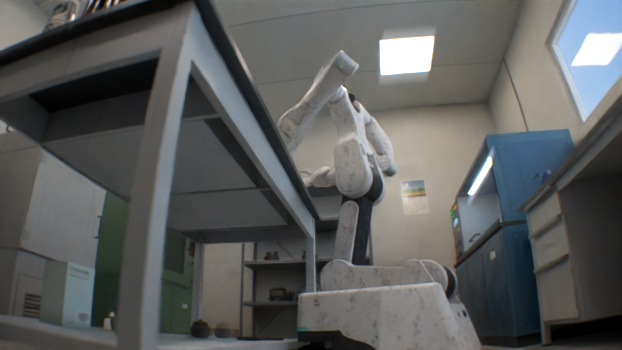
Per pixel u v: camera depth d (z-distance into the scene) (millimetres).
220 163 1174
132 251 506
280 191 1371
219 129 1048
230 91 923
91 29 757
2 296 1850
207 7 736
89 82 938
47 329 526
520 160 2460
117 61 701
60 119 1031
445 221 4209
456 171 4425
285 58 4026
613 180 1630
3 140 2429
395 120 4867
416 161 4581
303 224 1767
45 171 2274
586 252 1528
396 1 3258
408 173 4539
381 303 1172
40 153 2256
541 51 2896
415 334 1084
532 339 1987
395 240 4240
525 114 3493
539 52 2941
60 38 768
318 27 3599
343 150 1644
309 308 1275
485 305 2681
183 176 1265
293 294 3985
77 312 793
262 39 3745
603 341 1451
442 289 1168
